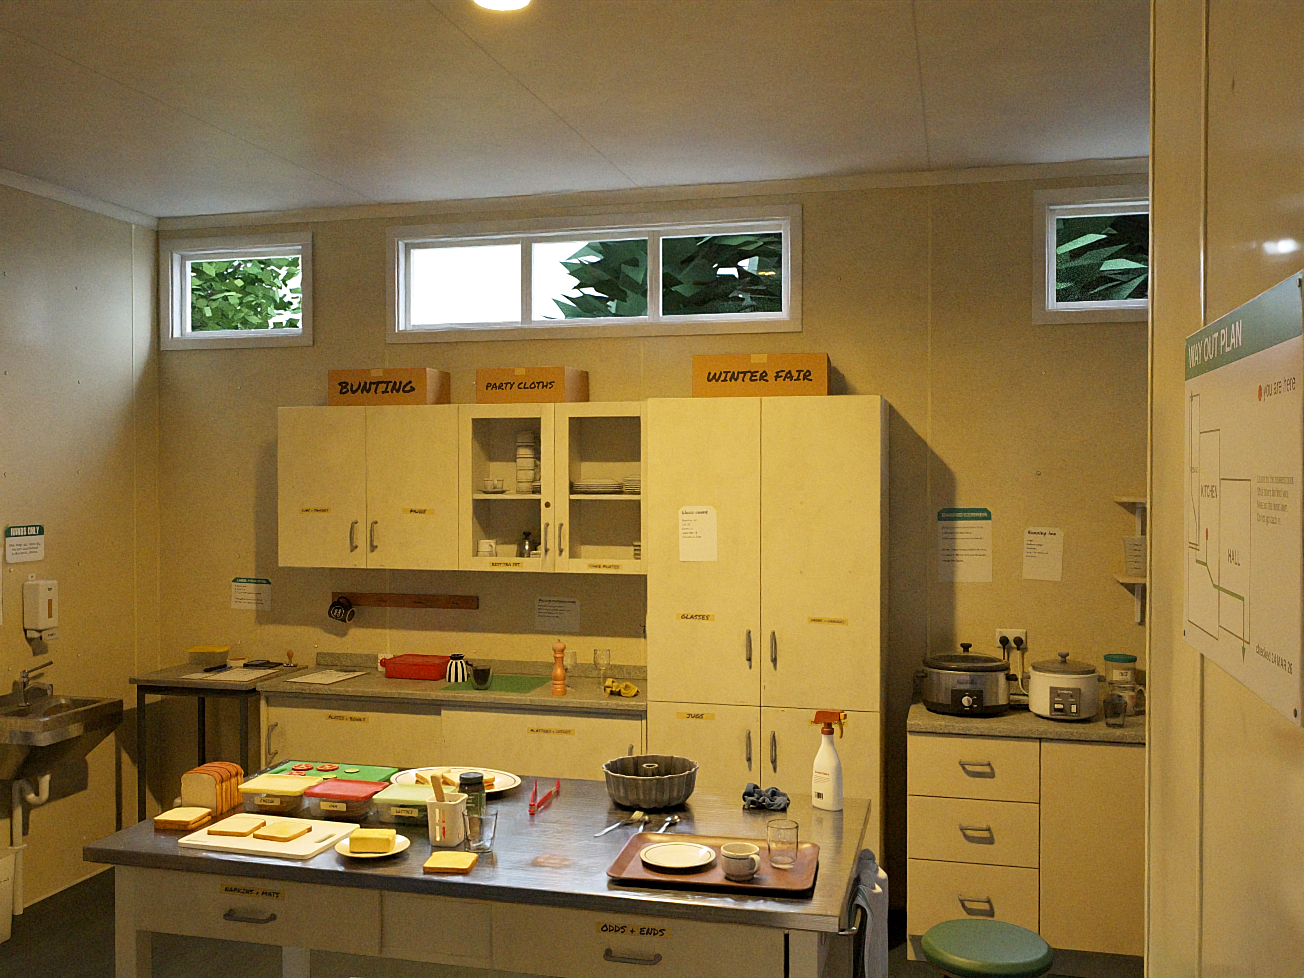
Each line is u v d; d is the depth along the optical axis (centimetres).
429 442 504.9
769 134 428.7
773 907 246.9
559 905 256.9
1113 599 469.5
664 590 461.6
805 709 448.6
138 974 290.7
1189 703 117.7
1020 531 477.9
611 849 284.8
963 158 461.8
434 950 270.1
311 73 362.7
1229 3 101.4
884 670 465.7
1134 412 466.5
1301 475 78.3
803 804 323.1
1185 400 118.4
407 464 507.6
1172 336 128.1
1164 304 133.2
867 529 441.8
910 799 432.9
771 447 450.3
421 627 544.1
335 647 555.1
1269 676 85.9
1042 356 474.7
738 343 505.3
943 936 300.9
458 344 537.3
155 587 575.4
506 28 325.9
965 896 428.6
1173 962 126.0
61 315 514.6
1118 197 465.2
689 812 315.6
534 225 525.7
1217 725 105.0
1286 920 82.7
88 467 530.9
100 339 538.0
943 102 391.5
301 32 328.8
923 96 385.3
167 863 281.3
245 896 279.9
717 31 328.2
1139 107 397.0
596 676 521.2
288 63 353.8
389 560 510.4
